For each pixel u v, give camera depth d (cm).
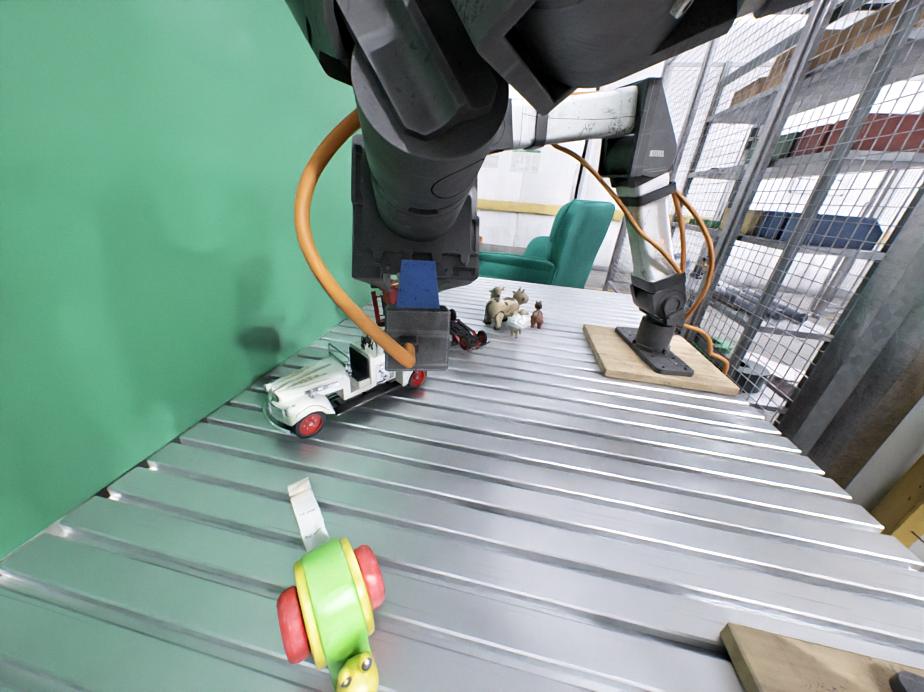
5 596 23.1
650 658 22.4
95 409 29.7
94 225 27.8
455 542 29.0
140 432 33.9
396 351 15.6
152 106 30.8
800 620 26.0
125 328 31.2
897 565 30.7
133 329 31.9
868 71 124.3
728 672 22.1
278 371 52.2
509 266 159.2
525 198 491.0
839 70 125.4
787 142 148.2
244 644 21.7
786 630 24.5
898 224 120.2
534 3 7.9
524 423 45.7
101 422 30.3
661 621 24.5
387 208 17.5
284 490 32.5
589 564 28.1
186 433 38.6
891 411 62.2
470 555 28.0
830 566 29.3
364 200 20.7
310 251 15.0
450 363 58.6
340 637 18.9
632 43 10.0
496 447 40.1
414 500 32.5
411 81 10.7
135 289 31.6
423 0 10.7
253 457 36.9
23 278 24.2
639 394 53.5
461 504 33.4
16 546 25.8
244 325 45.5
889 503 66.8
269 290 49.3
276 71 44.8
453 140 11.3
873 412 63.1
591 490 35.1
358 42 10.4
